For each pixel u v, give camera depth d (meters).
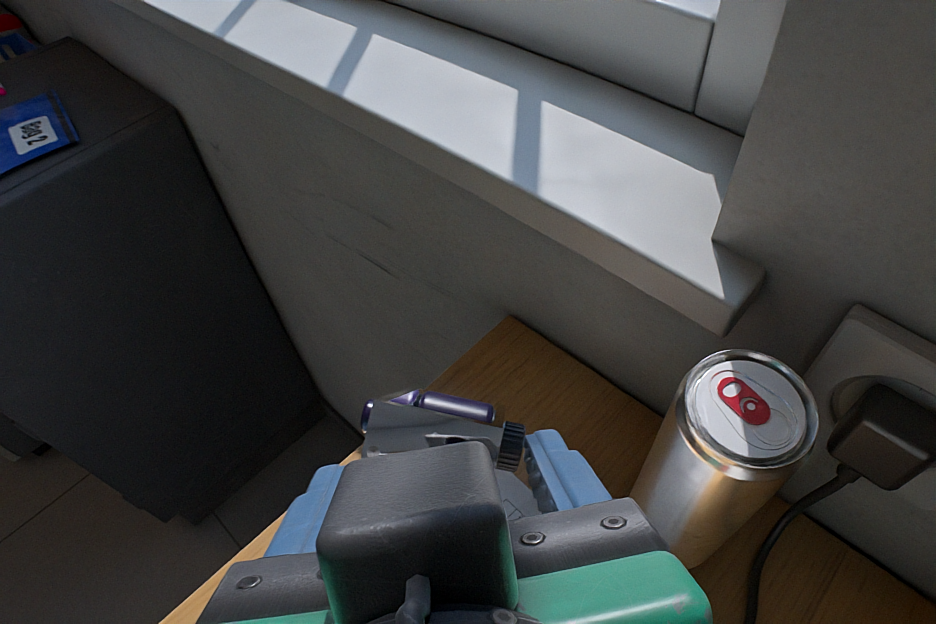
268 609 0.085
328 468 0.164
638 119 0.321
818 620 0.288
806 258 0.228
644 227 0.266
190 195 0.814
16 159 0.667
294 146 0.534
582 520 0.100
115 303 0.810
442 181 0.391
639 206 0.275
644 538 0.090
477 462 0.088
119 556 1.204
